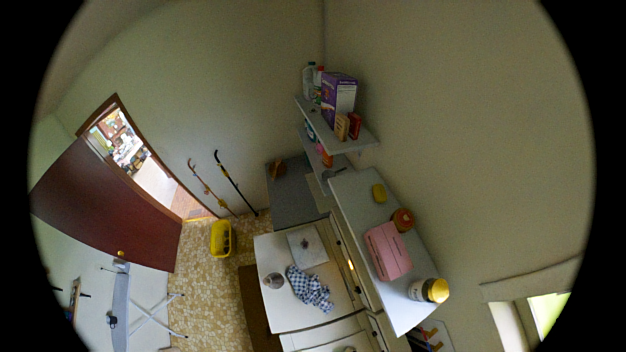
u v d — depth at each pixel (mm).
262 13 490
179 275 1189
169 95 612
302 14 552
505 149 119
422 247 377
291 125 1184
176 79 567
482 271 152
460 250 235
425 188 371
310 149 992
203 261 1412
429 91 269
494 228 145
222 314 979
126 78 338
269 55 714
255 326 943
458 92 191
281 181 1247
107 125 2614
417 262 345
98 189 430
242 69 724
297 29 625
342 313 560
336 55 655
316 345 427
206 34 463
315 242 861
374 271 351
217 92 769
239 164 1307
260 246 857
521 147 84
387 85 414
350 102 517
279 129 1177
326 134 594
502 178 132
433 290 199
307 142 1049
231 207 1783
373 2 262
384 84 426
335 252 831
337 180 602
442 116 258
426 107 298
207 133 956
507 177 120
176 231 1547
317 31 660
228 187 1486
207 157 1113
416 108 334
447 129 255
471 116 180
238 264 1460
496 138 135
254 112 989
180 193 2186
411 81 312
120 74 290
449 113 235
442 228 308
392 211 490
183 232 1658
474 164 199
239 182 1486
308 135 1064
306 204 1090
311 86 794
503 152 124
